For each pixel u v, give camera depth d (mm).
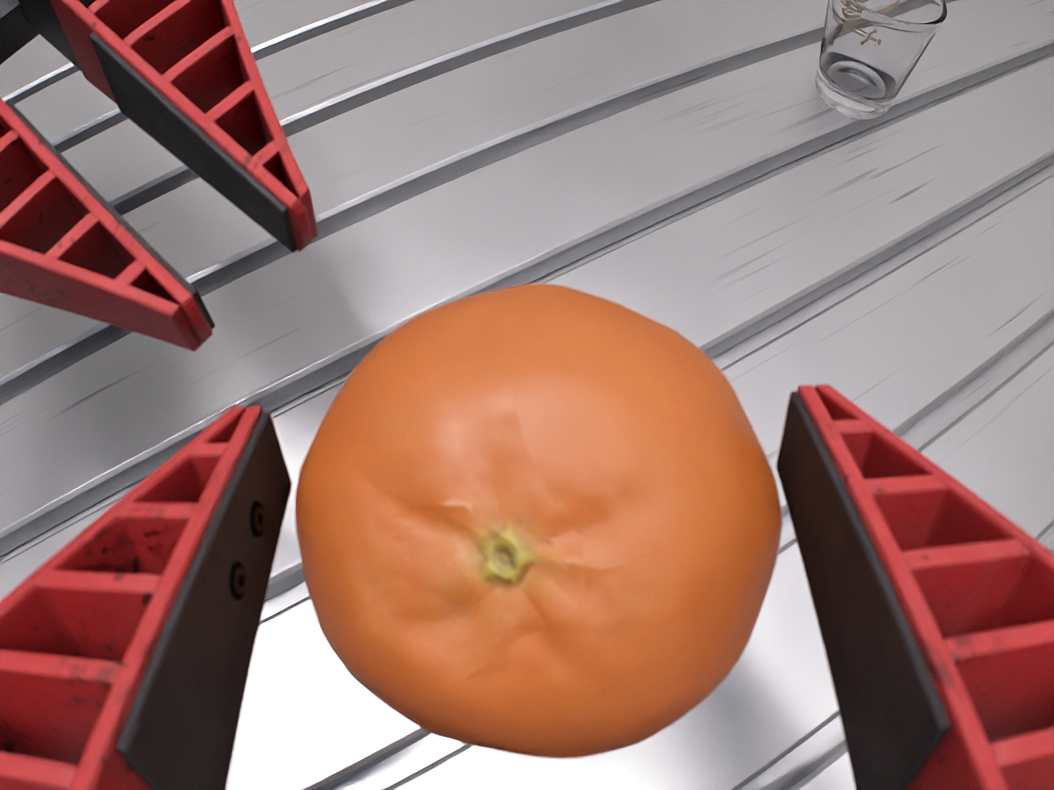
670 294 259
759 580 91
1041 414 239
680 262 265
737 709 198
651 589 81
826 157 291
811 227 274
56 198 108
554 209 276
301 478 96
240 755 191
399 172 284
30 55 330
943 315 257
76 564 76
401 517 85
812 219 276
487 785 189
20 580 210
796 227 274
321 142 292
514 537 83
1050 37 347
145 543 83
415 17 330
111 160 291
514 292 99
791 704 198
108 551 80
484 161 297
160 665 64
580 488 82
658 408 85
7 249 101
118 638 76
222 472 86
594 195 279
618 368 86
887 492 78
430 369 88
